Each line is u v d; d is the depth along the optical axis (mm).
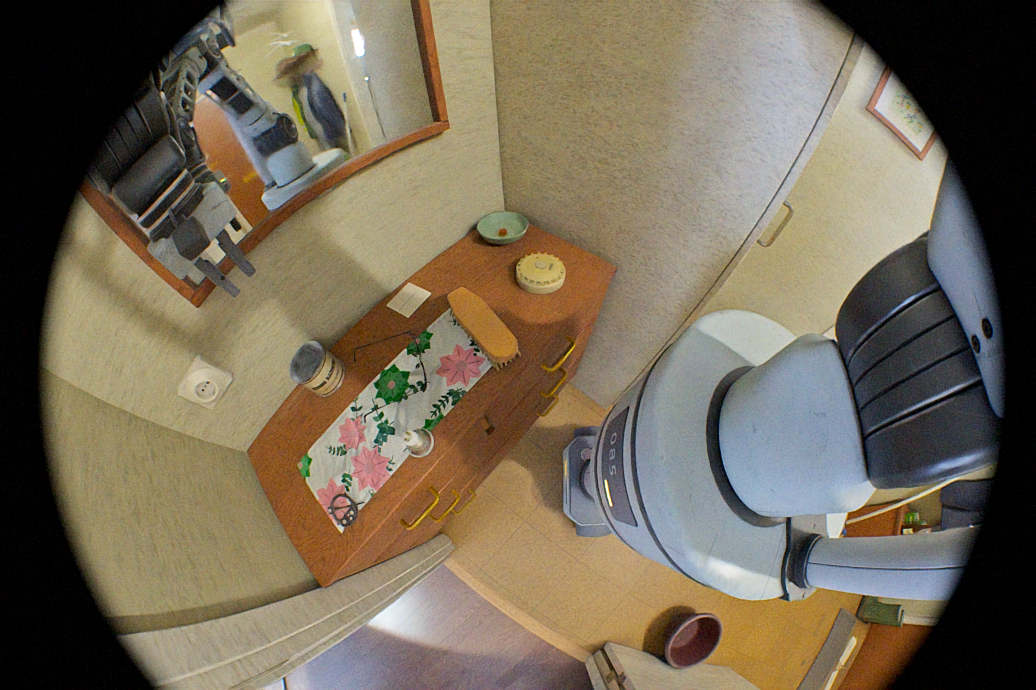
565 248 589
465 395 445
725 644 695
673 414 213
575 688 691
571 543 1010
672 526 177
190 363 234
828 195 358
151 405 176
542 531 1036
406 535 537
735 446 173
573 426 1223
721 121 207
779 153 182
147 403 167
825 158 288
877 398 64
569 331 578
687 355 237
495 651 796
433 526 727
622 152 358
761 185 240
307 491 372
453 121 372
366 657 730
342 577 356
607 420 407
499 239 556
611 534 1017
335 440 412
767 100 135
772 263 684
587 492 864
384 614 851
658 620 821
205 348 253
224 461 324
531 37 228
